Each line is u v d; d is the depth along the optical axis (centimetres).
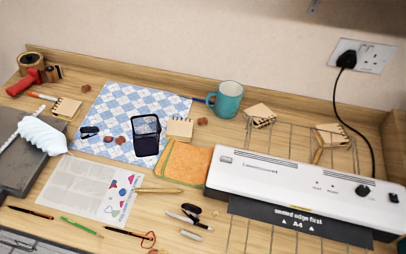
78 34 114.2
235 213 78.0
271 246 72.9
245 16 92.3
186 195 87.2
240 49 100.3
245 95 108.9
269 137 93.1
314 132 100.6
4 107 101.6
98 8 104.2
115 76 117.9
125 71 116.5
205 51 104.4
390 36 85.1
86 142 98.2
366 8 81.9
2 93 112.5
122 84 114.5
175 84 114.2
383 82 94.8
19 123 88.4
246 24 93.9
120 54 115.3
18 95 111.9
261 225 81.7
